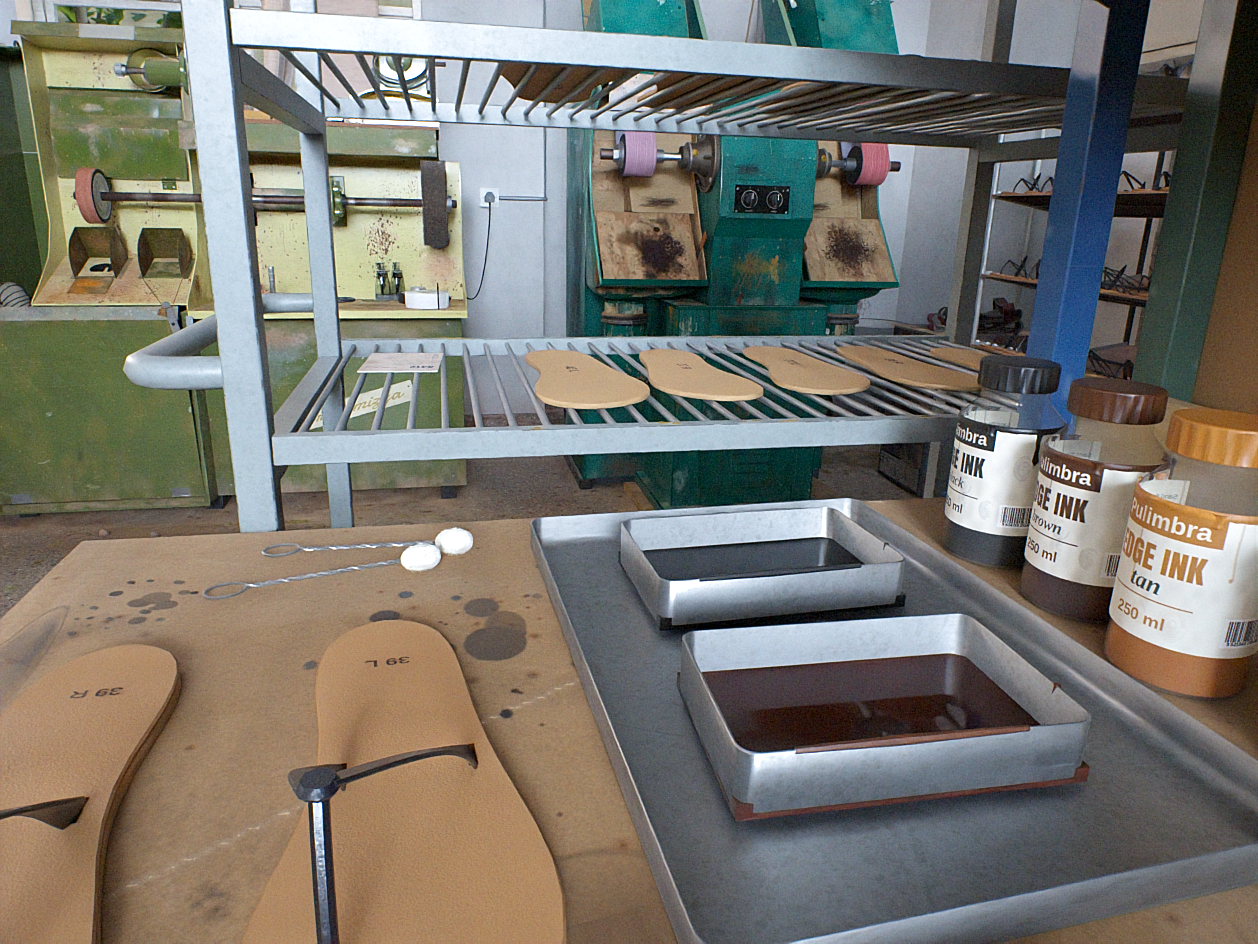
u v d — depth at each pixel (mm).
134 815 296
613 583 487
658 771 324
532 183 4011
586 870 277
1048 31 3583
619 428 611
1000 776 310
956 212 4286
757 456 3093
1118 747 346
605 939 251
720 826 296
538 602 466
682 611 426
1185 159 581
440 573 499
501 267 4094
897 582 455
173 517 3061
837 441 652
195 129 497
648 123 967
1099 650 429
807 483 3182
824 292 3107
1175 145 769
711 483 3088
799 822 299
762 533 527
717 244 2842
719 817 300
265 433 557
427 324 3102
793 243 2897
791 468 3140
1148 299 617
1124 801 313
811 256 3006
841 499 588
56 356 2718
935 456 1175
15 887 252
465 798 298
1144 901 261
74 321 2690
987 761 307
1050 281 593
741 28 4263
